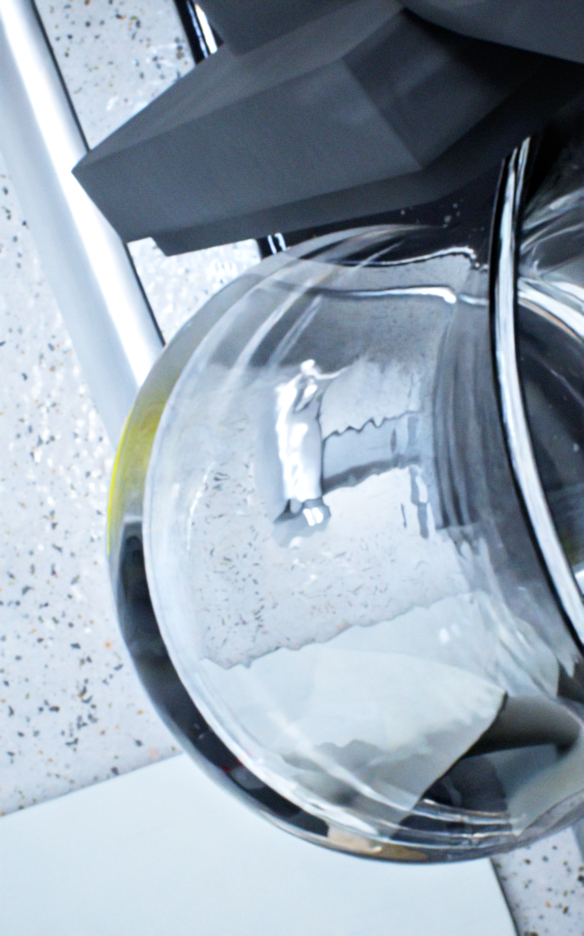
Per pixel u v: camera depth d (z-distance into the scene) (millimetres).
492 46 65
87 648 1311
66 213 453
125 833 1280
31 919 1281
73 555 1320
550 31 56
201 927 1266
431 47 64
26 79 456
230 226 87
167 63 1354
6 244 1353
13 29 458
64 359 1337
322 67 64
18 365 1341
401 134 64
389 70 63
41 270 1347
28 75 456
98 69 1360
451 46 64
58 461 1329
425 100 64
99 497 1322
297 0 80
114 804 1284
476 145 67
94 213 450
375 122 64
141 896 1274
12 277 1349
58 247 466
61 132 453
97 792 1286
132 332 444
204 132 77
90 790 1287
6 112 474
